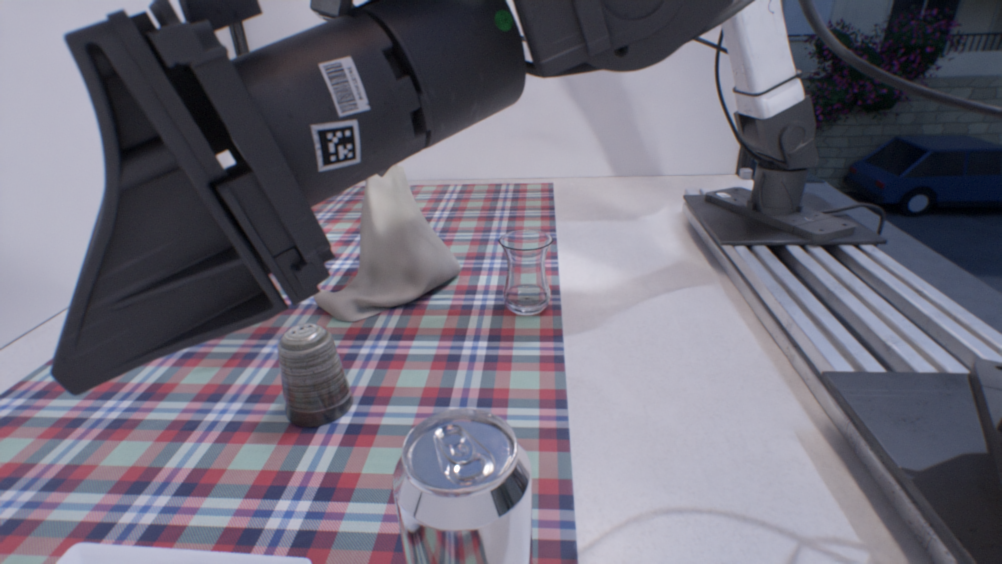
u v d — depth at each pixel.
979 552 0.277
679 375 0.497
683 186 1.029
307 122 0.178
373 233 0.644
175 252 0.187
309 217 0.181
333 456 0.420
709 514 0.359
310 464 0.414
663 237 0.801
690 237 0.797
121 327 0.188
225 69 0.153
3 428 0.466
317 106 0.179
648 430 0.434
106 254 0.177
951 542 0.286
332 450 0.426
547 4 0.178
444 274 0.664
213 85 0.152
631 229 0.836
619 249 0.767
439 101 0.200
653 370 0.506
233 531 0.361
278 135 0.175
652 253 0.750
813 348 0.463
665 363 0.515
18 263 0.607
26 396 0.507
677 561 0.330
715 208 0.769
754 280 0.591
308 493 0.388
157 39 0.137
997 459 0.328
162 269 0.187
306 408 0.444
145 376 0.529
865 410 0.376
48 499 0.393
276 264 0.186
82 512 0.381
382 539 0.351
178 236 0.185
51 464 0.425
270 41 1.039
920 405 0.379
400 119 0.195
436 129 0.209
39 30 0.633
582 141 1.082
